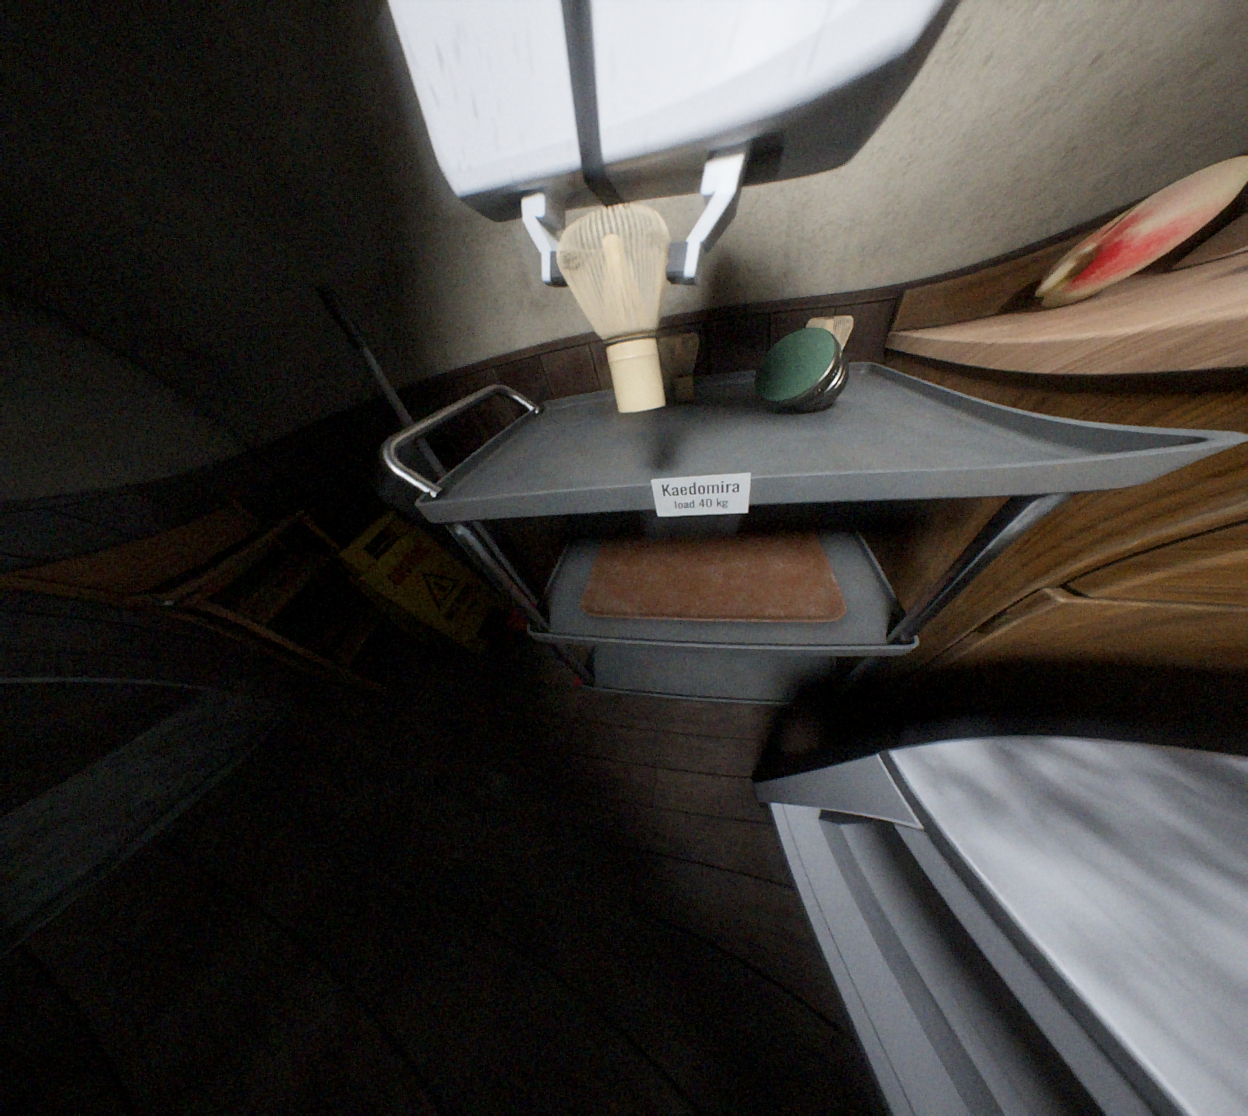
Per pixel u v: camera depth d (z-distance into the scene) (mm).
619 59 91
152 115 401
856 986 302
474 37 102
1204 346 174
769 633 431
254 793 764
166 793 771
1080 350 208
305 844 643
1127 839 114
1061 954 100
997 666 327
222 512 764
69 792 687
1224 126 295
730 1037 388
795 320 433
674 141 94
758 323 449
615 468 307
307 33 328
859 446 249
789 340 300
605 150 101
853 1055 375
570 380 586
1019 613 254
